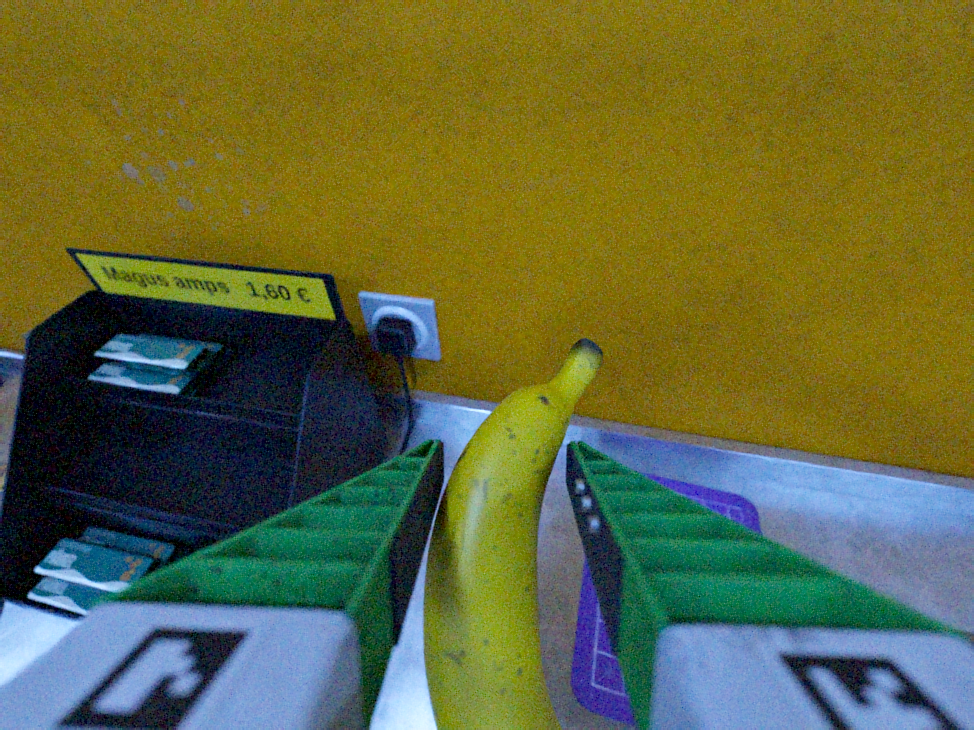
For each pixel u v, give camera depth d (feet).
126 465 1.465
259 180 1.301
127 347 1.429
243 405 1.292
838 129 0.901
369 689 0.219
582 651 1.257
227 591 0.239
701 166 1.007
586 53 0.907
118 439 1.544
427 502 0.364
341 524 0.303
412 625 1.325
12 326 2.249
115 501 1.303
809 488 1.611
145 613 0.198
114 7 1.053
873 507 1.552
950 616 1.304
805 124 0.908
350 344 1.348
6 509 1.295
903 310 1.136
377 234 1.341
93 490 1.401
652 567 0.258
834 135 0.910
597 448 1.732
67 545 1.374
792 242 1.080
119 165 1.379
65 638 0.185
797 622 0.223
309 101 1.105
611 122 0.986
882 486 1.515
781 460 1.541
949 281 1.060
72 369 1.424
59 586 1.336
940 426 1.368
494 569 0.363
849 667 0.166
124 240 1.613
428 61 0.983
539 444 0.406
